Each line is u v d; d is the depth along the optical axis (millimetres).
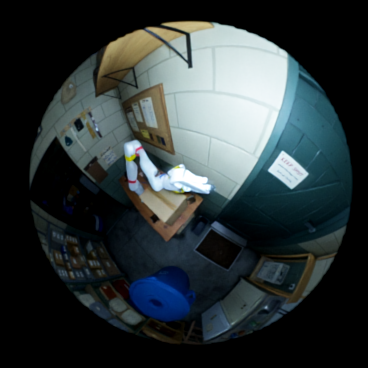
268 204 514
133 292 358
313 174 167
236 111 249
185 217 897
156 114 496
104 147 843
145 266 1135
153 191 822
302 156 193
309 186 209
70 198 972
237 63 87
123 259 1146
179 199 767
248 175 418
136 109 563
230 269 1069
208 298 727
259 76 89
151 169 471
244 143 327
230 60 87
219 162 506
